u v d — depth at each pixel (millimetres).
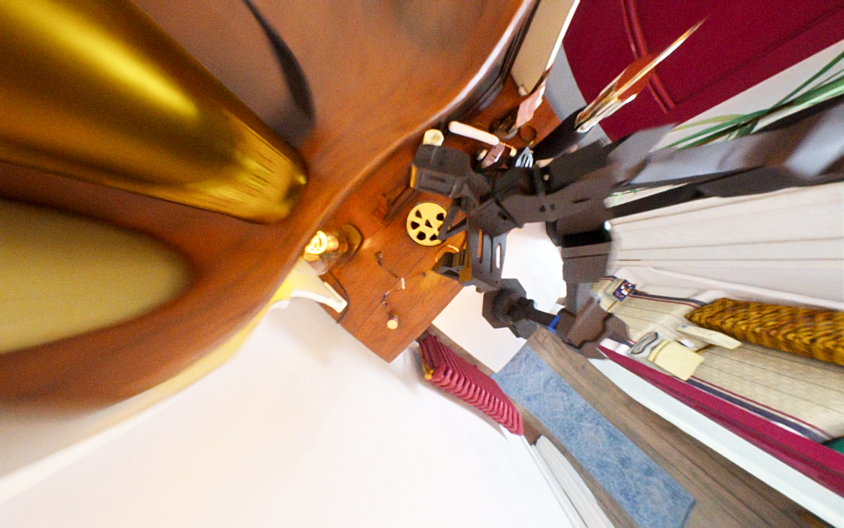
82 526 275
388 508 401
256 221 122
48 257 106
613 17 717
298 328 594
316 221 140
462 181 146
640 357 1371
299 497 330
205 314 132
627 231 1380
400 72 140
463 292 700
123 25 70
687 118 760
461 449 681
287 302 289
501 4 149
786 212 1110
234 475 311
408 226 366
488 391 1045
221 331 134
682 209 1184
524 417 1801
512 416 1055
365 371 716
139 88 68
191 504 292
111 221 126
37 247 106
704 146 298
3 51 62
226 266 131
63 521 274
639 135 262
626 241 1452
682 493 1988
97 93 66
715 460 2019
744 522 2039
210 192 85
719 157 303
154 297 122
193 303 131
